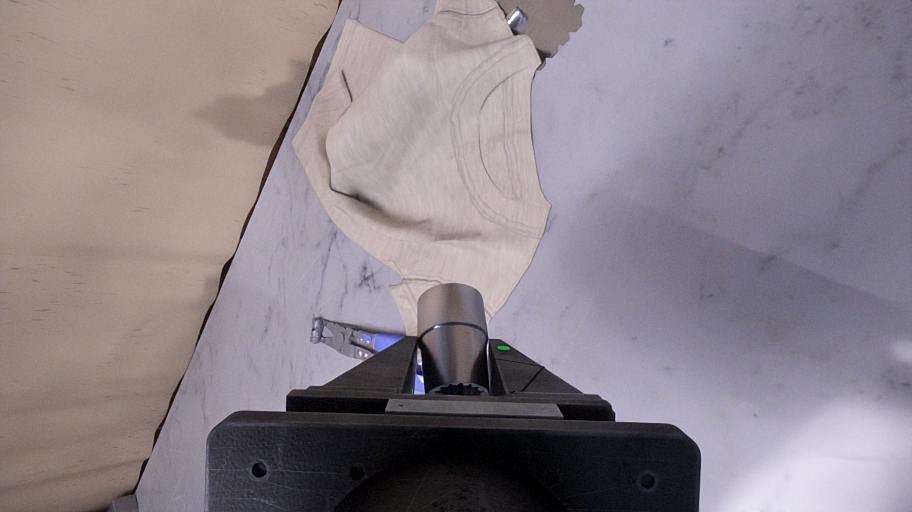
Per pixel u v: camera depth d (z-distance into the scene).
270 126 0.649
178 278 0.701
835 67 0.262
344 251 0.539
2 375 0.621
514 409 0.110
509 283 0.386
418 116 0.414
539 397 0.129
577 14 0.370
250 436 0.098
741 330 0.279
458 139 0.429
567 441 0.099
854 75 0.256
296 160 0.628
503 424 0.101
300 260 0.598
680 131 0.312
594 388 0.333
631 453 0.099
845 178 0.254
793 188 0.269
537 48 0.392
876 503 0.234
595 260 0.342
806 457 0.254
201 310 0.755
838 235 0.254
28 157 0.506
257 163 0.672
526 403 0.114
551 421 0.103
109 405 0.760
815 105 0.266
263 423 0.098
